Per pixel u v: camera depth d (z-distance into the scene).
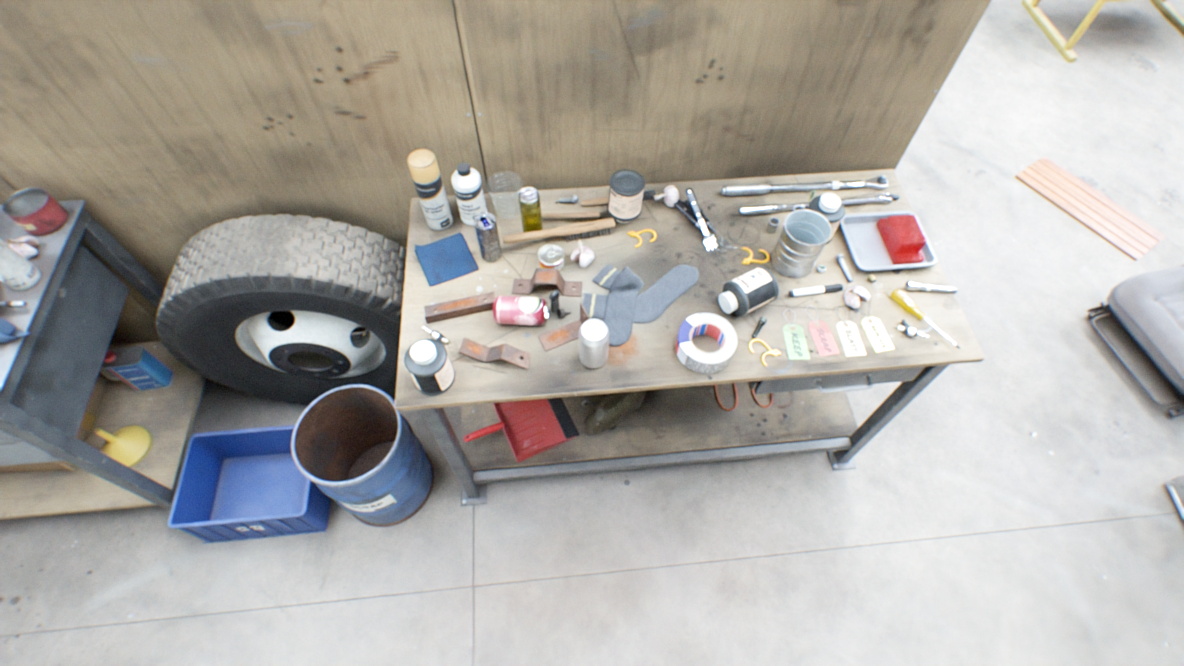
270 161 1.570
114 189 1.595
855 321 1.507
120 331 2.117
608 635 1.855
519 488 2.082
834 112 1.622
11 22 1.217
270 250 1.591
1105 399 2.304
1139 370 2.372
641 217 1.667
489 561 1.958
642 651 1.835
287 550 1.962
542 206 1.680
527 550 1.978
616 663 1.817
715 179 1.788
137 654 1.803
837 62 1.492
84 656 1.797
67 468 1.878
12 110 1.377
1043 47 3.436
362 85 1.414
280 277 1.557
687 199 1.687
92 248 1.671
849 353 1.458
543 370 1.418
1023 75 3.302
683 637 1.857
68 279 1.590
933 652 1.850
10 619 1.843
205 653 1.808
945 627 1.886
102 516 2.005
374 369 2.036
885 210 1.699
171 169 1.559
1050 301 2.532
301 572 1.929
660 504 2.064
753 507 2.065
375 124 1.507
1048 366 2.372
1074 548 2.018
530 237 1.570
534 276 1.502
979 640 1.870
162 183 1.594
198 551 1.955
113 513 2.011
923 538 2.024
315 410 1.774
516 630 1.857
